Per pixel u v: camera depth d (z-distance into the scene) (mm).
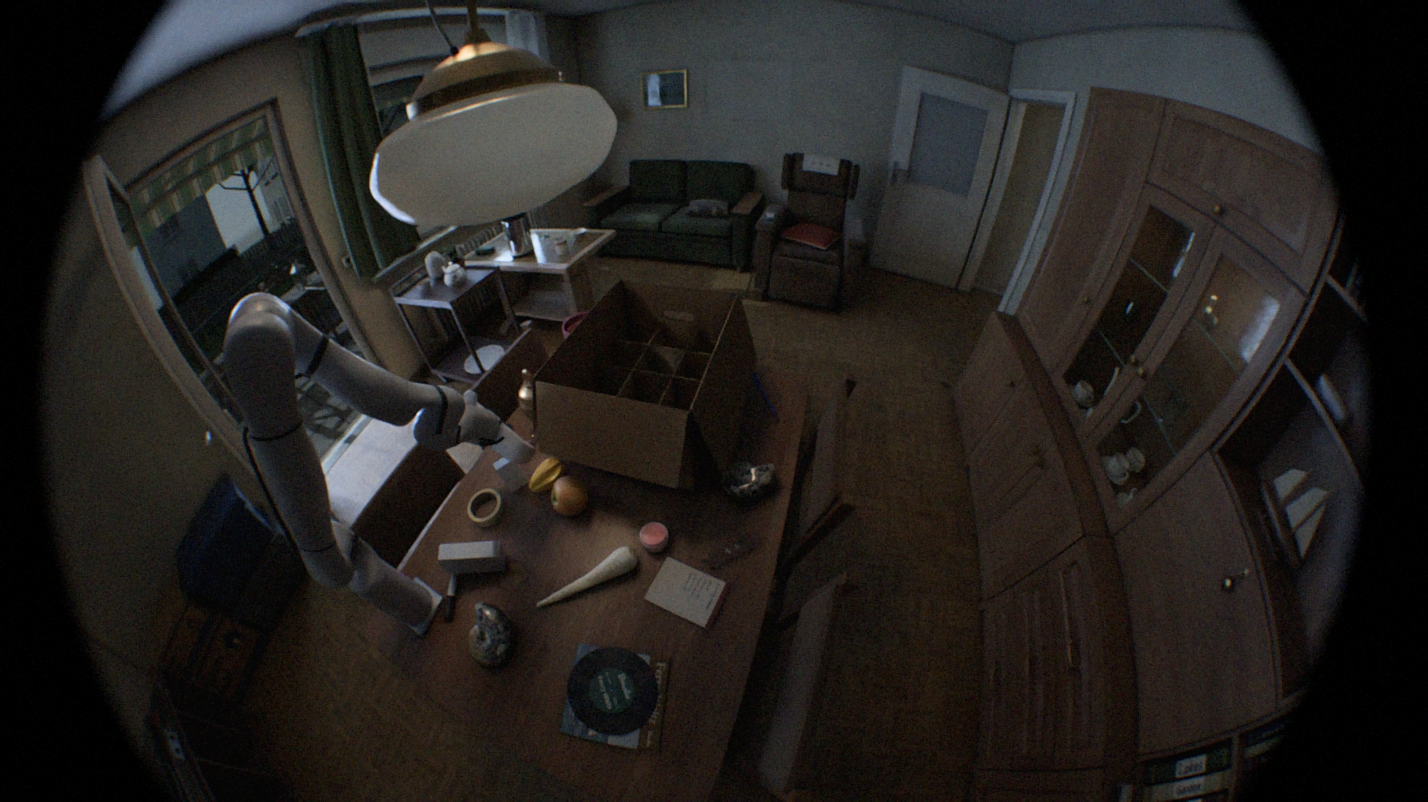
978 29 1642
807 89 2617
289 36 536
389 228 1649
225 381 2069
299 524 320
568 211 3623
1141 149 551
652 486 901
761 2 2122
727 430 841
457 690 528
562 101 261
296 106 836
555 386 734
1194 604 311
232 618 693
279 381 239
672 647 636
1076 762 370
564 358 838
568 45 2606
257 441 238
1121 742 301
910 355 2468
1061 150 1388
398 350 2124
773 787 413
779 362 2401
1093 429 922
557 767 453
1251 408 257
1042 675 693
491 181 259
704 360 1022
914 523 1573
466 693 528
